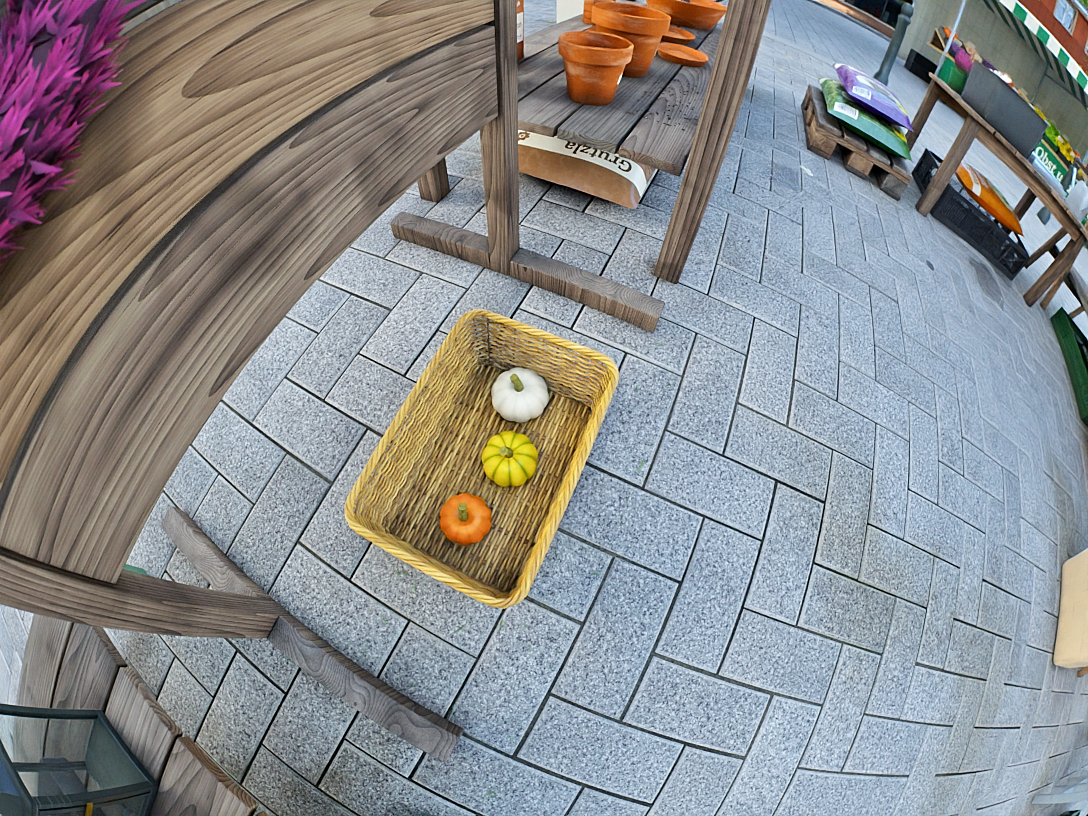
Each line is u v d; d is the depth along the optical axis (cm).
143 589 25.6
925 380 72.2
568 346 58.9
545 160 89.4
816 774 37.8
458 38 37.0
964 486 59.1
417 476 62.3
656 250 86.7
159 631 26.7
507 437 59.2
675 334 75.9
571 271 76.7
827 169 114.1
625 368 72.2
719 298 80.7
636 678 48.9
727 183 101.9
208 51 15.5
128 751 21.0
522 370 65.2
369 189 37.5
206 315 26.1
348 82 27.8
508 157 59.1
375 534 46.3
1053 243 82.0
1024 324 86.3
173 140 17.1
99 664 26.0
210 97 17.8
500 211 68.3
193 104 17.0
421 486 61.6
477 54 40.6
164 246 20.6
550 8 209.6
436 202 93.8
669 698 47.3
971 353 76.9
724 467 63.6
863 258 91.1
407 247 86.6
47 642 24.7
